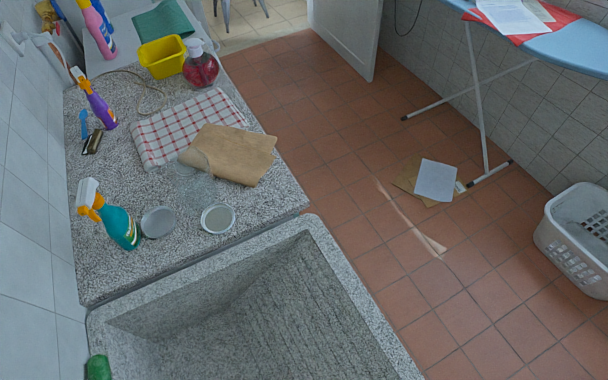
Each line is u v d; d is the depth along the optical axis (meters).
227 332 0.927
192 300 0.806
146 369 0.778
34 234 0.652
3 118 0.715
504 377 1.276
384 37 2.583
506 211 1.731
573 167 1.590
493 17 1.302
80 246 0.790
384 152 2.033
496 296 1.474
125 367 0.683
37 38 1.079
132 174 0.916
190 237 0.787
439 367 1.323
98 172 0.931
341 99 2.339
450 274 1.559
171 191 0.871
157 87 1.145
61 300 0.643
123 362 0.686
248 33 2.964
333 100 2.338
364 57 2.340
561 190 1.703
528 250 1.590
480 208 1.756
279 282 0.826
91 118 1.079
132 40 1.446
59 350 0.565
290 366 0.772
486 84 1.886
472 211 1.750
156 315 0.780
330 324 0.720
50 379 0.512
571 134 1.534
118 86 1.173
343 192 1.885
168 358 0.890
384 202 1.827
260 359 0.839
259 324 0.860
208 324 0.943
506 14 1.312
